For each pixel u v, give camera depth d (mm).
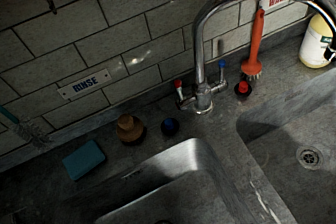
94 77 637
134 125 721
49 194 702
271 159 881
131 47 620
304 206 795
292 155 878
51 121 693
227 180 693
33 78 572
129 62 652
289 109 861
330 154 863
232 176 660
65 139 762
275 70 804
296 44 844
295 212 790
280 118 883
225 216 811
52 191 705
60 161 747
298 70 793
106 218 857
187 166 855
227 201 790
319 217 775
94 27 541
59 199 691
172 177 869
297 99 831
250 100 763
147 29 602
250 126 833
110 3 517
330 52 487
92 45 571
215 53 765
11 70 536
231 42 758
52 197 697
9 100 589
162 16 591
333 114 931
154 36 624
